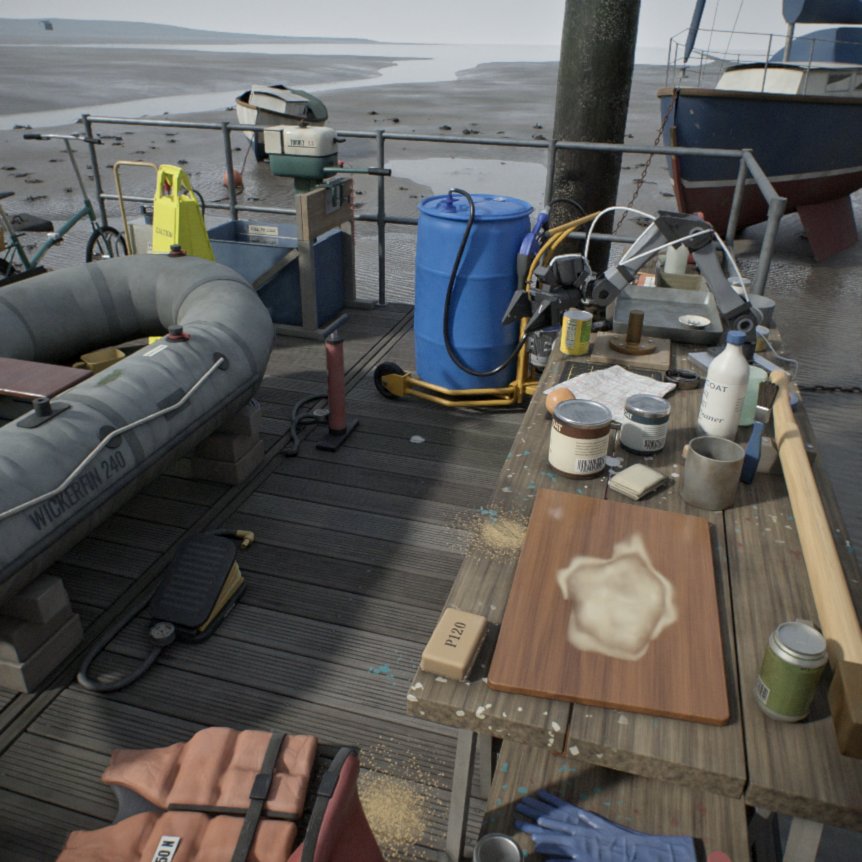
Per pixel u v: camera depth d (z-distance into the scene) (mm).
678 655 1022
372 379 3878
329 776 1253
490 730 955
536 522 1299
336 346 3090
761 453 1478
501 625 1070
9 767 1791
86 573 2438
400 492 2914
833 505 1393
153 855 1515
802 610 1131
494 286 3274
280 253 4284
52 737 1872
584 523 1299
